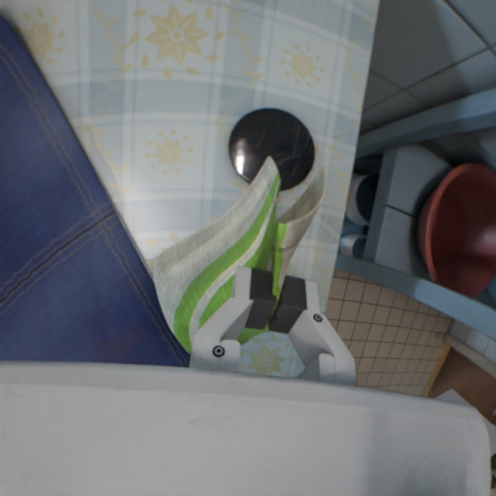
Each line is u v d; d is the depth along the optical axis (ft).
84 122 0.234
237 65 0.236
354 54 0.234
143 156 0.335
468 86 0.384
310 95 0.310
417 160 1.032
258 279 0.252
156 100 0.254
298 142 0.381
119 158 0.319
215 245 0.416
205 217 0.479
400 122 0.775
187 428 0.172
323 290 0.697
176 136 0.326
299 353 0.312
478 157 0.861
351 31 0.192
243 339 0.501
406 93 0.565
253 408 0.190
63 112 0.200
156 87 0.233
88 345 0.578
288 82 0.281
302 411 0.201
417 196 1.219
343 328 3.703
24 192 0.270
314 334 0.267
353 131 0.386
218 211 0.477
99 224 0.398
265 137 0.360
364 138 1.066
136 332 0.608
